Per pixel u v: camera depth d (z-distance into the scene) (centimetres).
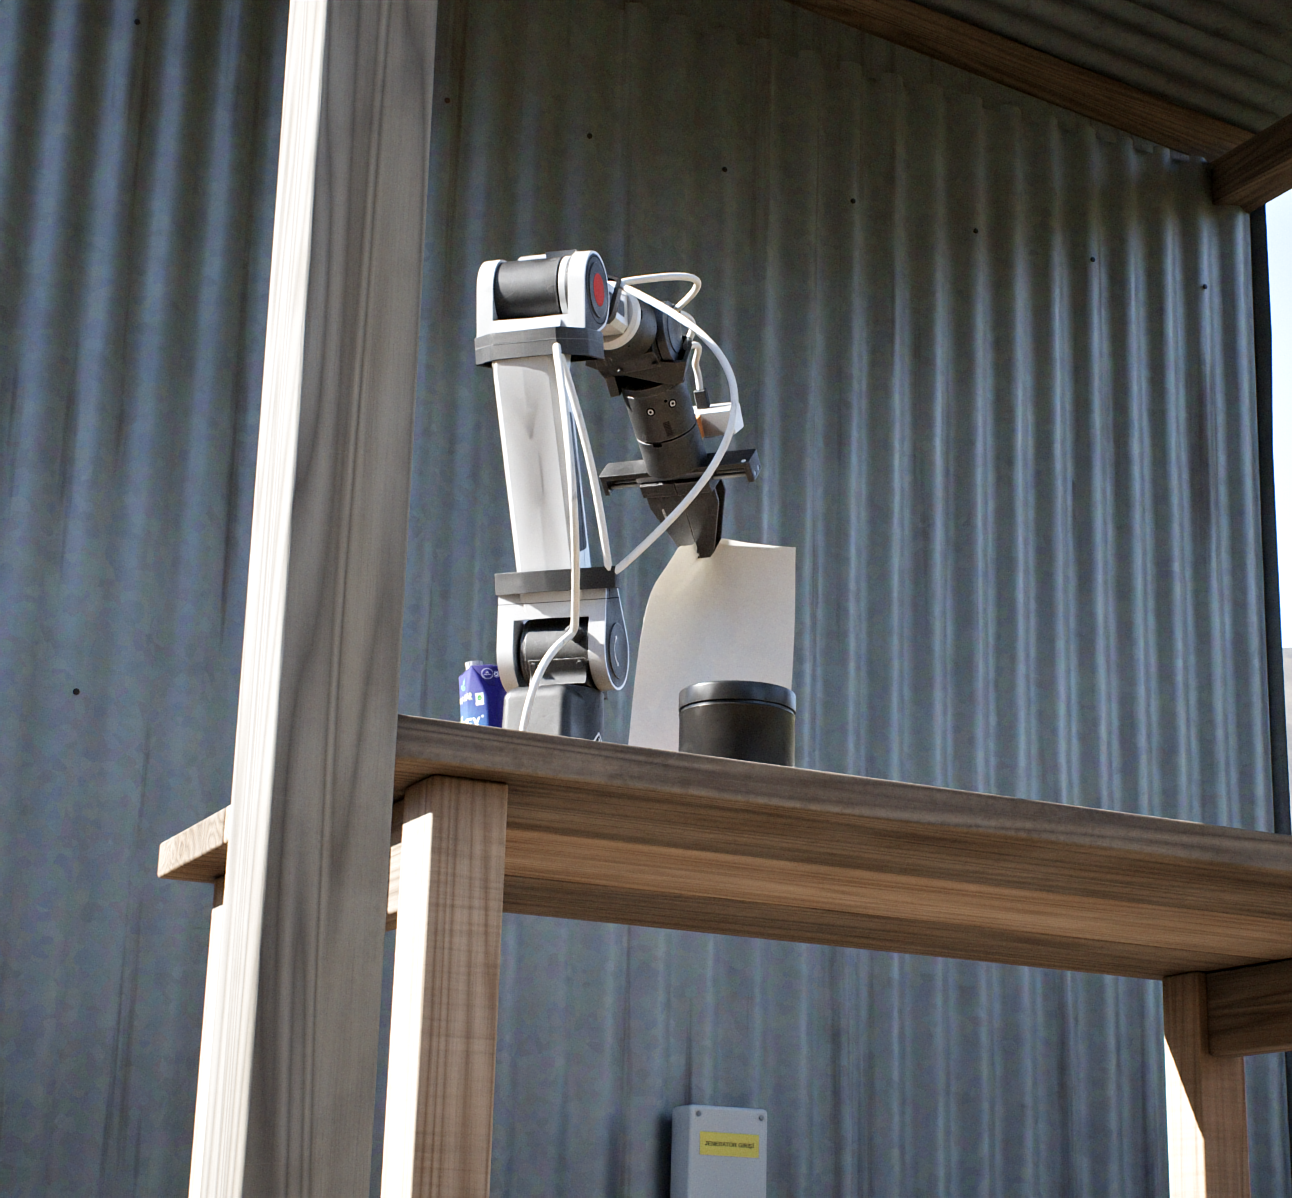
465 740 163.7
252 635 157.9
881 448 386.1
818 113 395.8
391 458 158.7
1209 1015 242.6
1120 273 416.2
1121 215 419.1
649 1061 343.7
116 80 343.8
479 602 349.4
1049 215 411.6
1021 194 410.8
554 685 194.0
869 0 410.1
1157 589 404.9
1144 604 402.3
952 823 179.1
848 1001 359.7
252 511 337.4
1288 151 414.1
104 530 327.9
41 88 339.6
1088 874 194.9
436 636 346.3
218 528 334.9
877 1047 361.1
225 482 337.3
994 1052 370.4
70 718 319.2
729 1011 352.5
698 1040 347.9
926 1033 364.9
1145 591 403.5
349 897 150.5
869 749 373.3
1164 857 187.1
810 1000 358.1
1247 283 429.4
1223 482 416.9
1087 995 380.1
